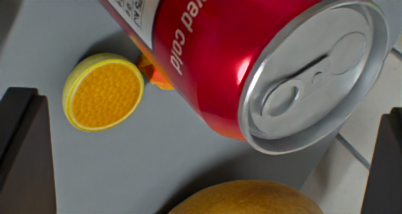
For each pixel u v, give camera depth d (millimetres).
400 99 480
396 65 484
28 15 265
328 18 176
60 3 271
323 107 202
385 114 120
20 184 104
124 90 300
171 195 399
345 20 181
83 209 361
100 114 300
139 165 365
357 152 461
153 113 345
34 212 115
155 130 354
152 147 361
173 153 375
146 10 196
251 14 170
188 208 365
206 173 405
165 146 367
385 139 119
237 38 171
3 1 255
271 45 167
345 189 509
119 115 308
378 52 198
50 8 270
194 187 407
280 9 169
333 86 198
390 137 115
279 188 375
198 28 177
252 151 418
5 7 257
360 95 206
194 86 183
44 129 120
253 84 170
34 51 278
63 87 300
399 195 108
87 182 349
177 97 348
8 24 262
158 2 190
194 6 179
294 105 189
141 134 350
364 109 502
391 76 487
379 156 122
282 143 201
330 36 182
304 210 364
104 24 291
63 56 289
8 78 279
